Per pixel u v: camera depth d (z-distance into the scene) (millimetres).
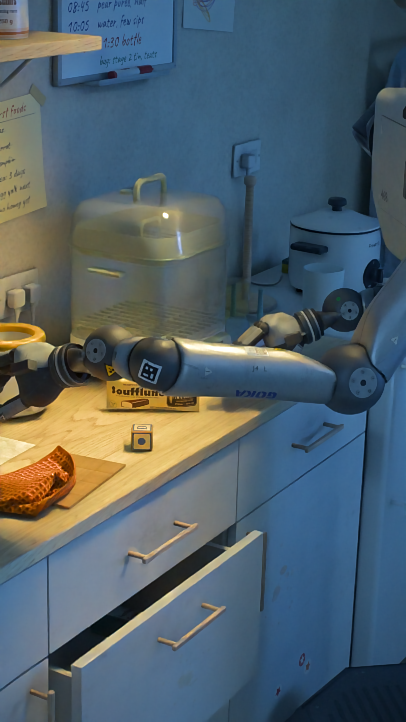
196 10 2859
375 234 3067
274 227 3347
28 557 1859
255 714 2614
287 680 2717
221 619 2286
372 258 3079
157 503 2142
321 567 2759
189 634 2117
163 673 2145
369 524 2905
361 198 3760
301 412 2539
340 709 2586
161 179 2512
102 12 2564
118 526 2054
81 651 2446
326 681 2899
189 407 2376
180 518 2215
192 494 2235
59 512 1979
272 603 2586
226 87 3027
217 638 2286
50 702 1912
